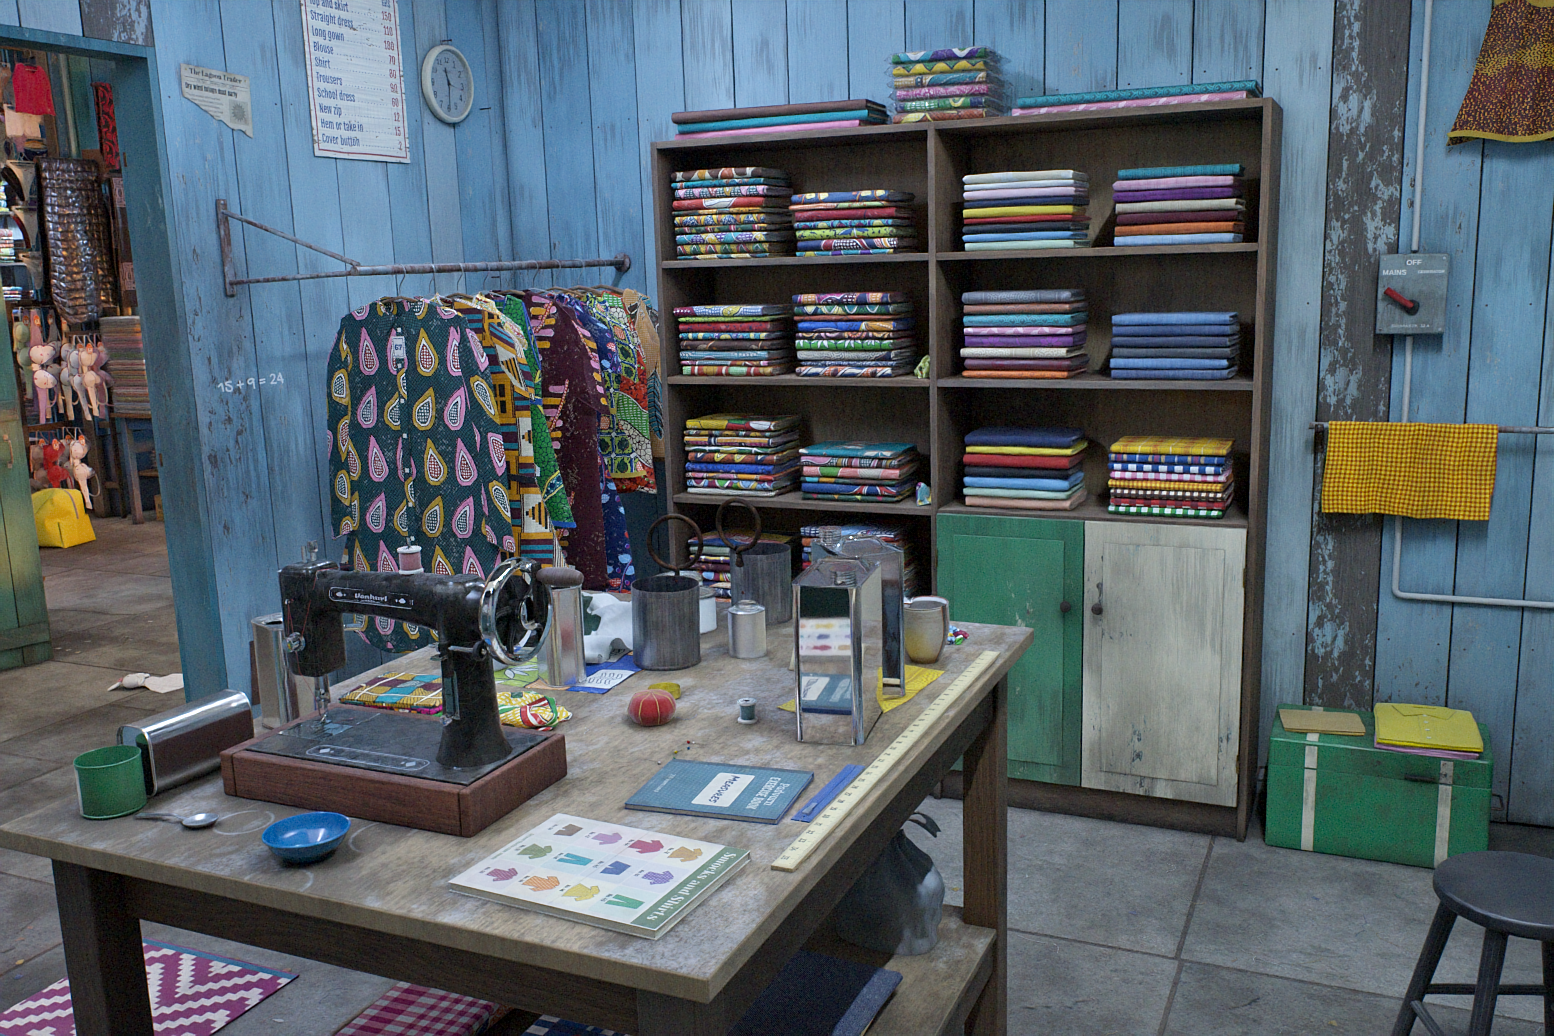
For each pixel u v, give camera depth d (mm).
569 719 2114
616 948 1404
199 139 3362
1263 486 3548
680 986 1356
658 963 1372
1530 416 3421
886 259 3676
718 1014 1460
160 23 3240
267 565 3640
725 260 3873
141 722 1852
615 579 4007
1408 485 3490
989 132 3706
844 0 3944
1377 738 3390
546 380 3833
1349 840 3458
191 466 3404
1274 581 3753
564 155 4424
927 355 3767
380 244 3982
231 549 3523
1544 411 3407
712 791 1789
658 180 3917
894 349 3831
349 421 3558
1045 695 3697
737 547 2684
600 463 3966
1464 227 3402
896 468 3875
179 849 1680
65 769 4376
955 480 3890
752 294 4227
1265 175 3246
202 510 3430
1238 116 3464
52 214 8237
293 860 1618
